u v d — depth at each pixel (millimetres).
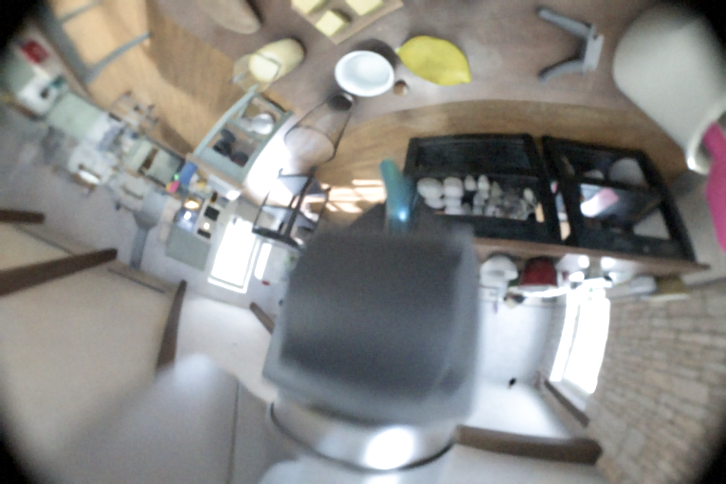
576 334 1112
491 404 1457
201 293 3036
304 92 236
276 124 1103
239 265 4236
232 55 104
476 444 642
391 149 1505
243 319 3267
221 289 3571
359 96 240
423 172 1100
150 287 1357
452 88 165
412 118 1067
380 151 1575
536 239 564
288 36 100
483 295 3585
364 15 66
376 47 127
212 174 792
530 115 505
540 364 1772
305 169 2201
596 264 281
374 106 259
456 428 927
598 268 265
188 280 2726
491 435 635
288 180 2205
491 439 589
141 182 1287
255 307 4046
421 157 1364
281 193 3193
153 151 1192
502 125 735
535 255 560
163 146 1385
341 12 65
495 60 80
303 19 73
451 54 84
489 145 904
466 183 958
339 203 3050
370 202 2718
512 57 60
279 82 203
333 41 115
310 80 205
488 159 1038
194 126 1153
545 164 695
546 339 1999
